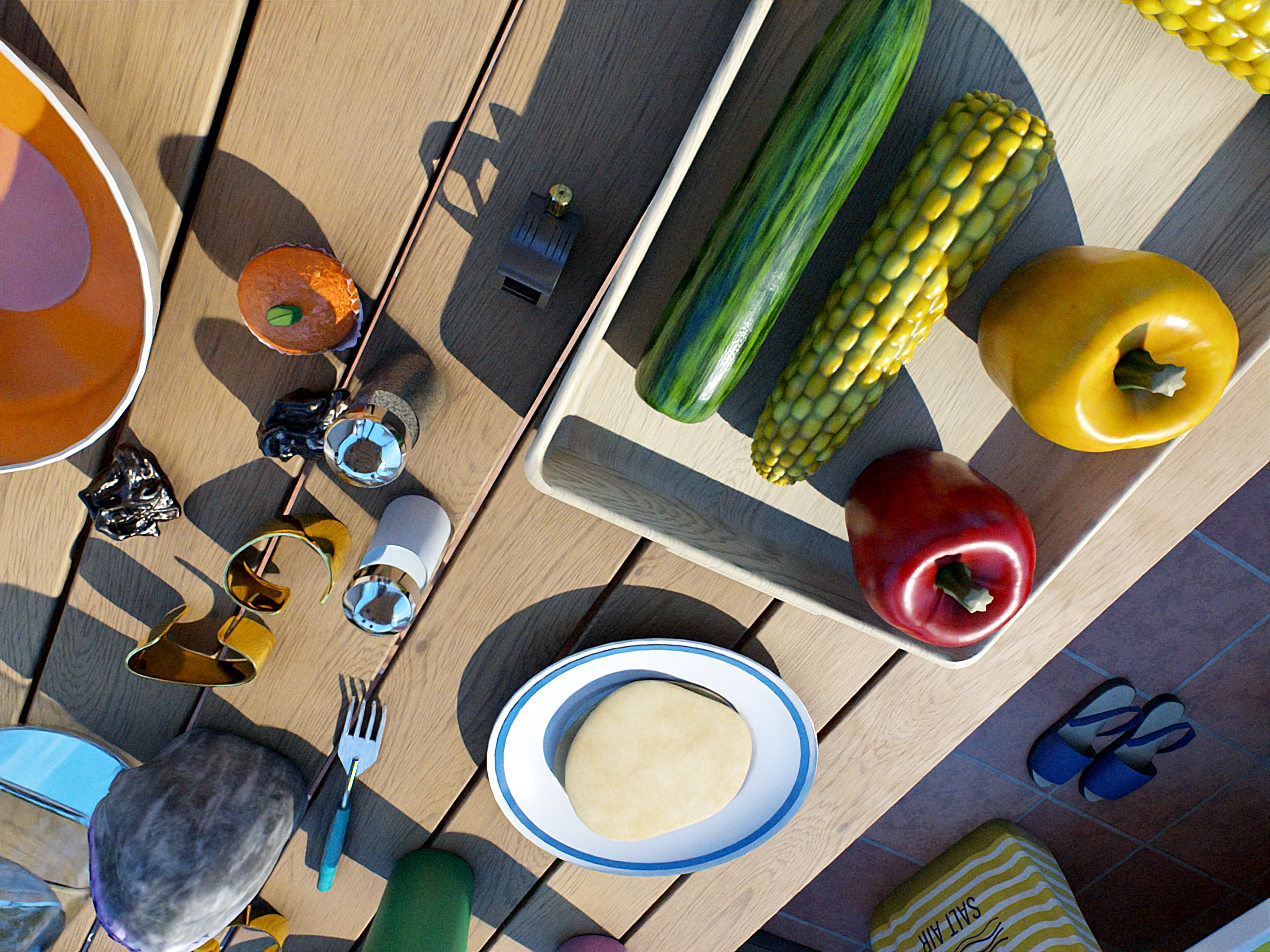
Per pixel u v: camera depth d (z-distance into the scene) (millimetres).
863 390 339
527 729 476
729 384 340
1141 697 1496
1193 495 425
